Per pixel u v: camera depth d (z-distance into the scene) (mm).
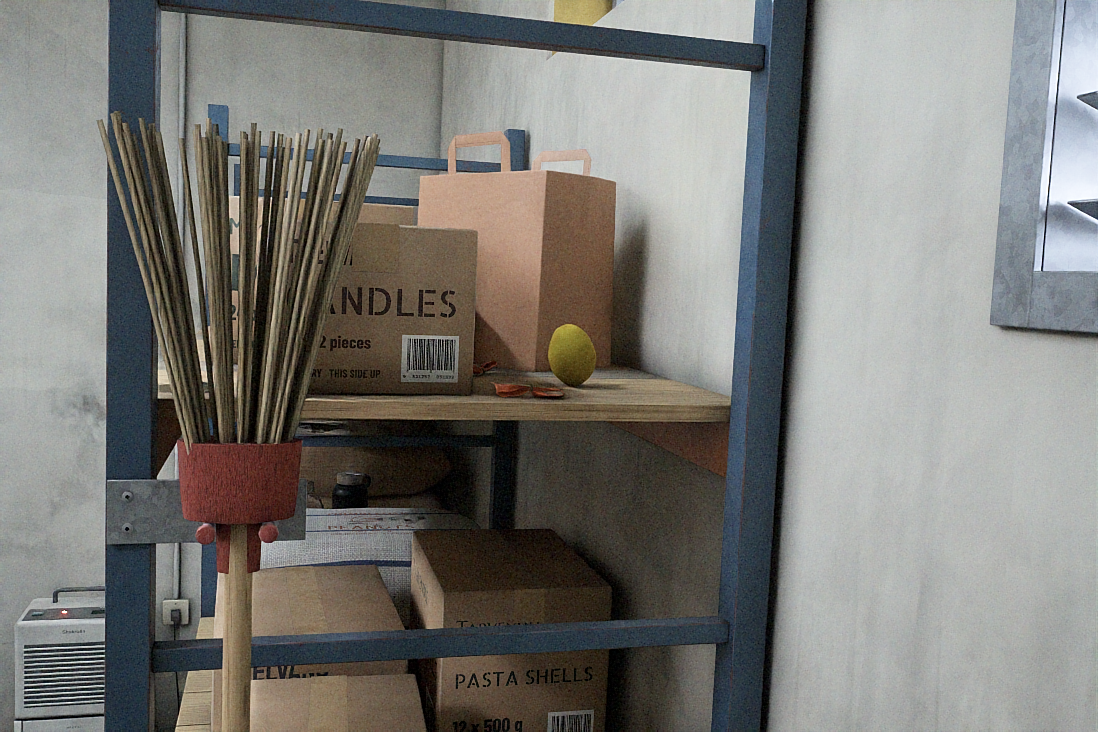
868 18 970
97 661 3162
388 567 1887
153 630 982
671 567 1423
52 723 3155
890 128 931
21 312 3300
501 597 1504
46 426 3352
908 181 903
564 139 2007
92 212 3324
